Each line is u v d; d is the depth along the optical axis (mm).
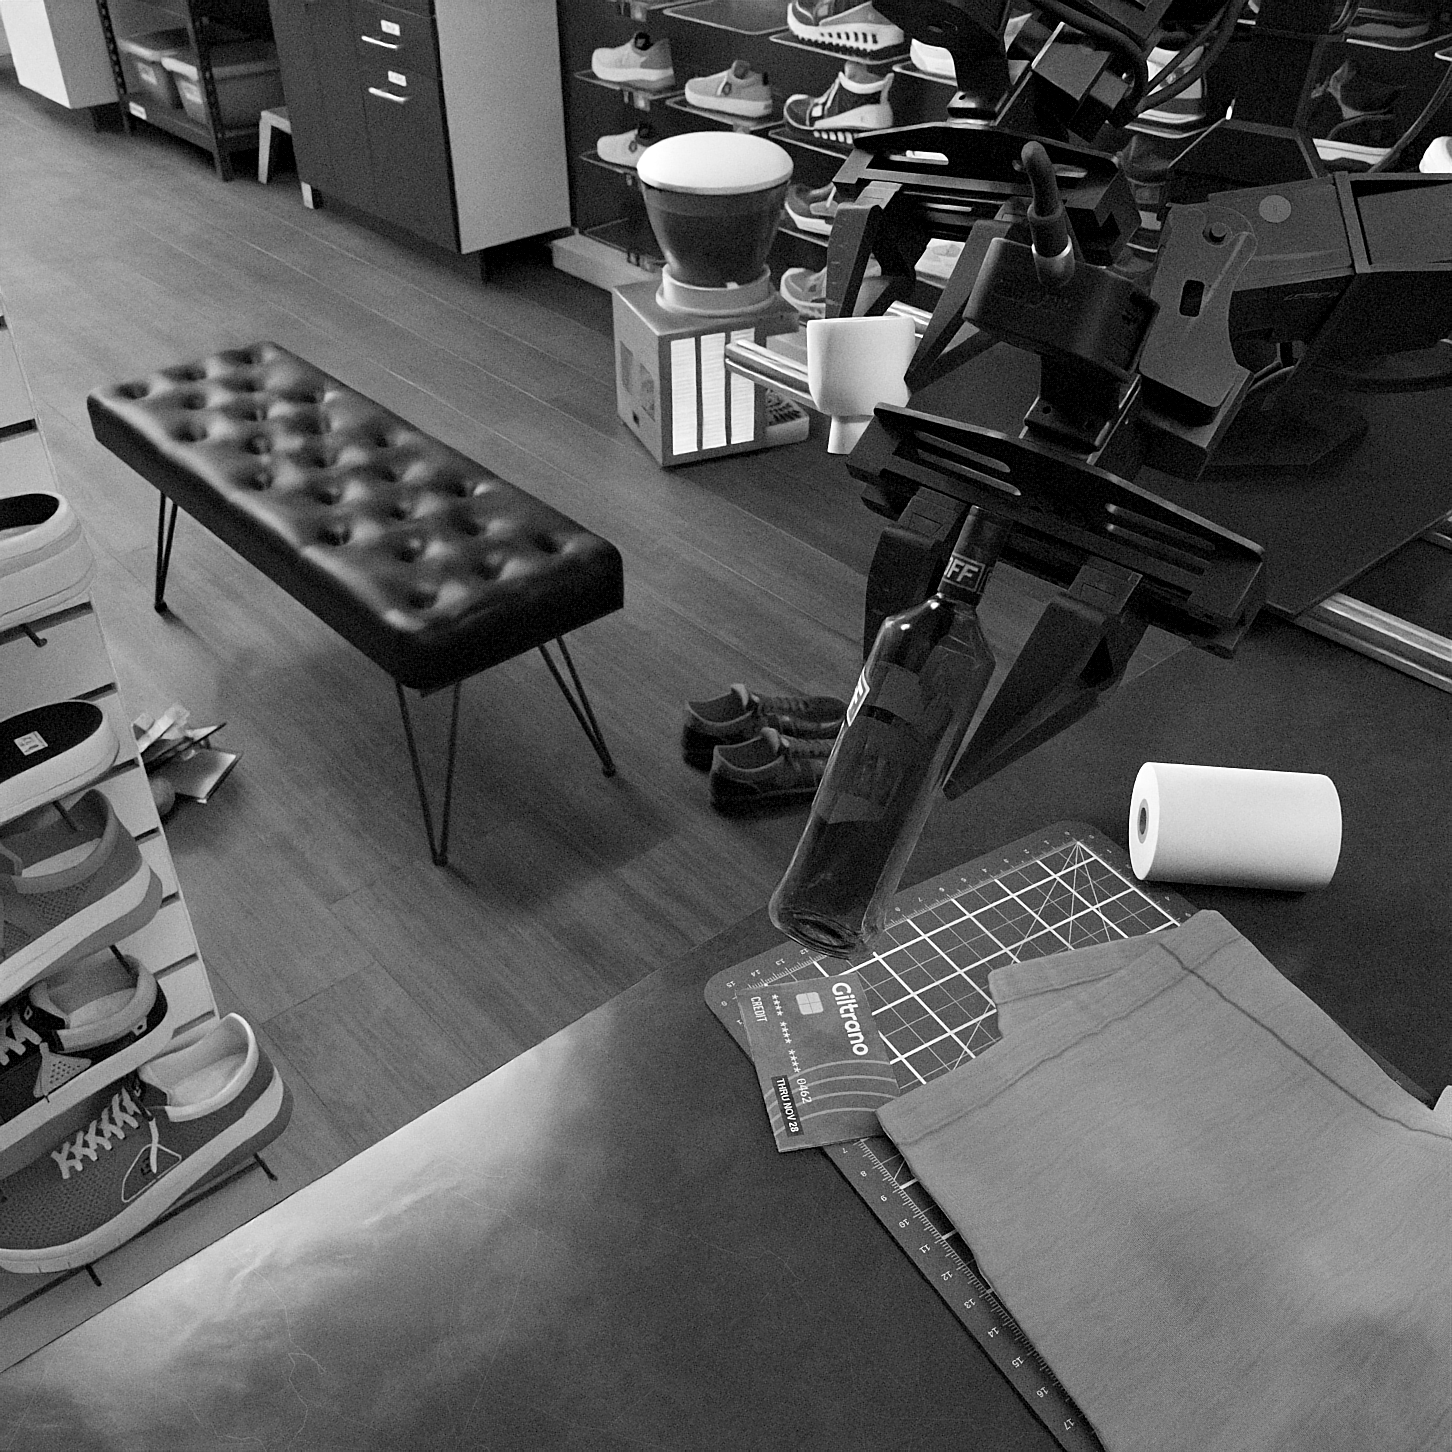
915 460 557
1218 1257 518
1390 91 2418
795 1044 612
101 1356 508
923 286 3444
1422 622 875
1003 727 495
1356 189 530
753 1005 630
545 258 4446
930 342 652
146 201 4906
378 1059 1966
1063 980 637
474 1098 596
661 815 2366
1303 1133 567
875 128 3194
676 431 3274
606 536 3090
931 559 515
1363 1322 489
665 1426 487
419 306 4138
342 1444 483
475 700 2621
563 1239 544
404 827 2346
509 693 2638
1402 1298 492
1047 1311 507
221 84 4994
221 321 4056
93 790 1181
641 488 3261
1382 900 686
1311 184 526
